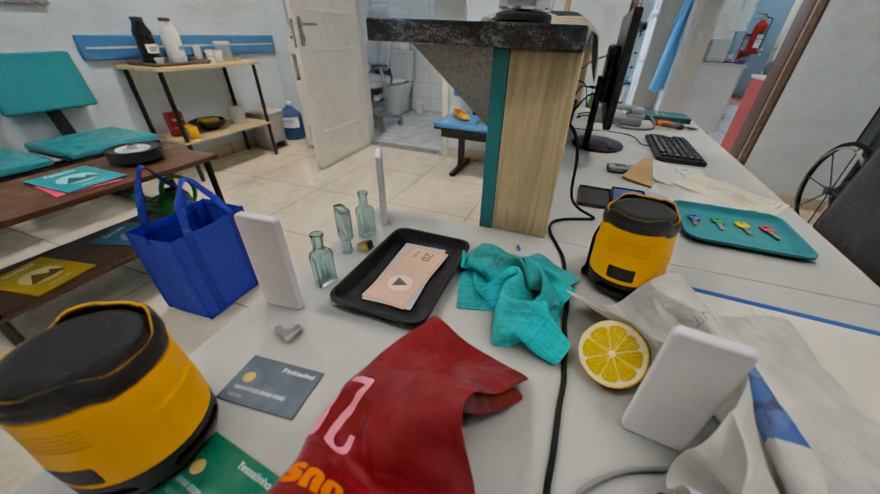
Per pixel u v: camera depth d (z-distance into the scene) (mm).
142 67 2172
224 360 364
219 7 2805
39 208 1124
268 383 340
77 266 1342
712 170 968
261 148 3341
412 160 3203
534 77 479
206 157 1603
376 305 442
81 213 2117
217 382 341
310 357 371
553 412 328
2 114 1811
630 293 460
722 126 5072
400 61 4679
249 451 287
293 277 405
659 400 281
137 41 2201
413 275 493
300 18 2355
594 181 856
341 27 2778
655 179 853
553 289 437
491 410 303
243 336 392
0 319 1101
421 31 478
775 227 675
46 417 194
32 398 189
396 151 3418
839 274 546
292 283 406
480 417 321
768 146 2467
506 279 458
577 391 348
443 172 2964
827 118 2279
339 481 250
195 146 2868
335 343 389
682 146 1096
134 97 2401
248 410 318
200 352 371
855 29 2028
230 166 2897
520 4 464
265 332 399
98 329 234
